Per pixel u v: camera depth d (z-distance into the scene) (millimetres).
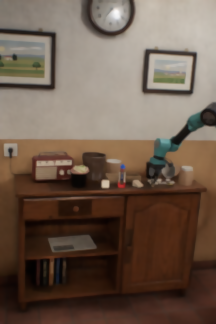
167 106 2667
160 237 2477
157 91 2602
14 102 2421
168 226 2470
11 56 2339
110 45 2471
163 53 2546
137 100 2605
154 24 2502
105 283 2608
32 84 2401
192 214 2488
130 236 2423
